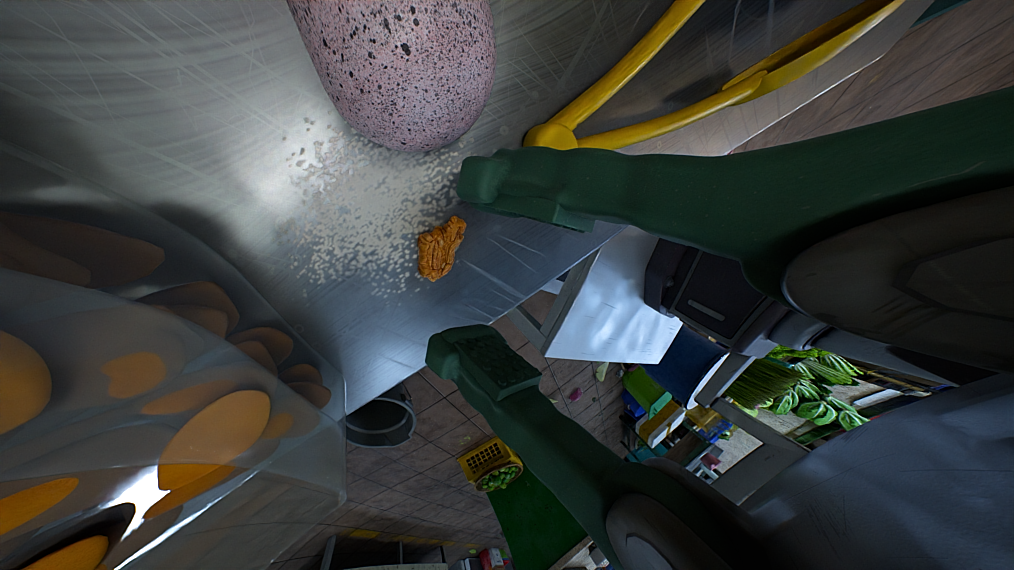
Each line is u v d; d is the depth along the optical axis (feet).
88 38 0.230
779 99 0.606
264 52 0.249
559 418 0.261
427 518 6.795
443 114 0.213
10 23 0.225
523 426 0.250
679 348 3.789
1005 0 5.348
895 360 0.929
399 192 0.379
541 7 0.324
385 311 0.454
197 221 0.284
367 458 4.541
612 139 0.407
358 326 0.445
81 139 0.245
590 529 0.180
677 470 0.177
